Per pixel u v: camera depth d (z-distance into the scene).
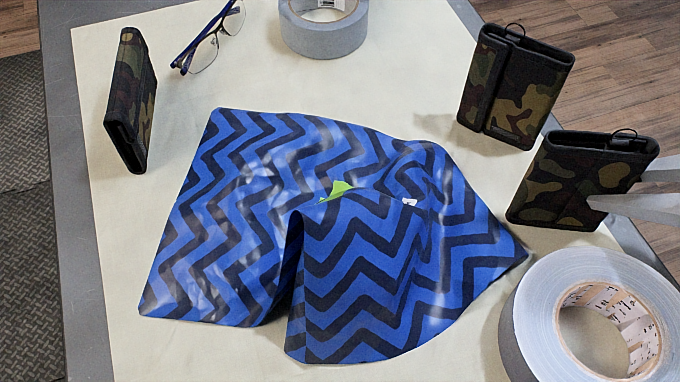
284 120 0.590
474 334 0.476
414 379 0.455
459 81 0.639
